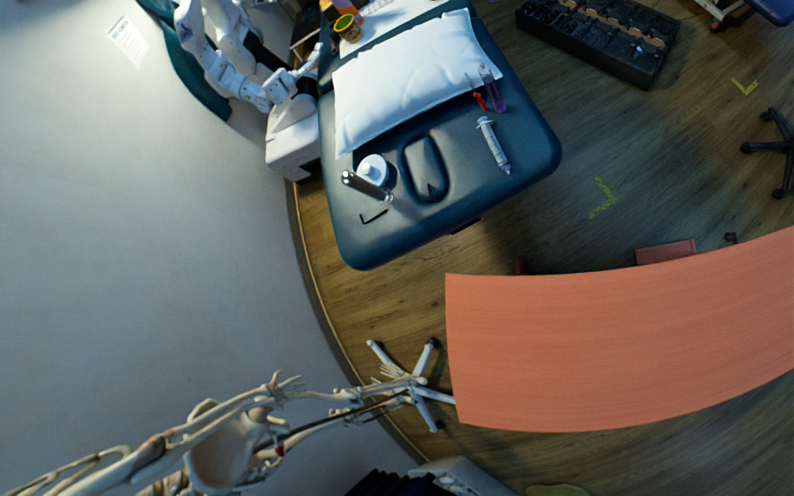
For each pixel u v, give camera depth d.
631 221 1.220
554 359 0.390
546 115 1.551
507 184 0.646
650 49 1.632
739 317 0.418
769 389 0.599
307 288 0.792
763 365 0.329
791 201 1.215
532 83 1.673
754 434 0.386
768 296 0.435
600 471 0.377
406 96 0.672
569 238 1.177
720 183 1.308
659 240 1.162
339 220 0.549
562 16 1.805
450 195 0.620
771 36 1.920
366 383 0.583
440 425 0.510
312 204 1.154
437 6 1.018
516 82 0.820
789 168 1.215
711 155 1.400
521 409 0.309
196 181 0.360
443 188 0.635
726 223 1.186
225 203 0.526
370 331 0.806
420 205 0.602
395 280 0.999
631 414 0.301
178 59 0.370
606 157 1.410
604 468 0.395
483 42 0.905
